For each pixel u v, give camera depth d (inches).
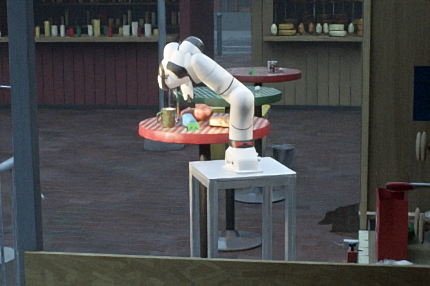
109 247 257.00
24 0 87.56
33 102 90.16
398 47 140.45
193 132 190.18
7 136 433.88
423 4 138.77
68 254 90.76
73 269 90.95
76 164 368.99
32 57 89.58
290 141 415.29
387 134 143.05
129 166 364.35
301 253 250.30
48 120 479.95
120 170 357.03
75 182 337.20
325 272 87.29
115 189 325.75
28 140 89.99
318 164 365.23
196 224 186.43
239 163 174.64
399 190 98.38
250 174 173.46
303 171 352.75
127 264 90.03
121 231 272.90
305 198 310.99
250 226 277.21
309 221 282.19
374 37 140.71
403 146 143.02
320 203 303.88
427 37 139.55
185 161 373.07
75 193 320.21
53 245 259.06
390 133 142.95
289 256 177.03
